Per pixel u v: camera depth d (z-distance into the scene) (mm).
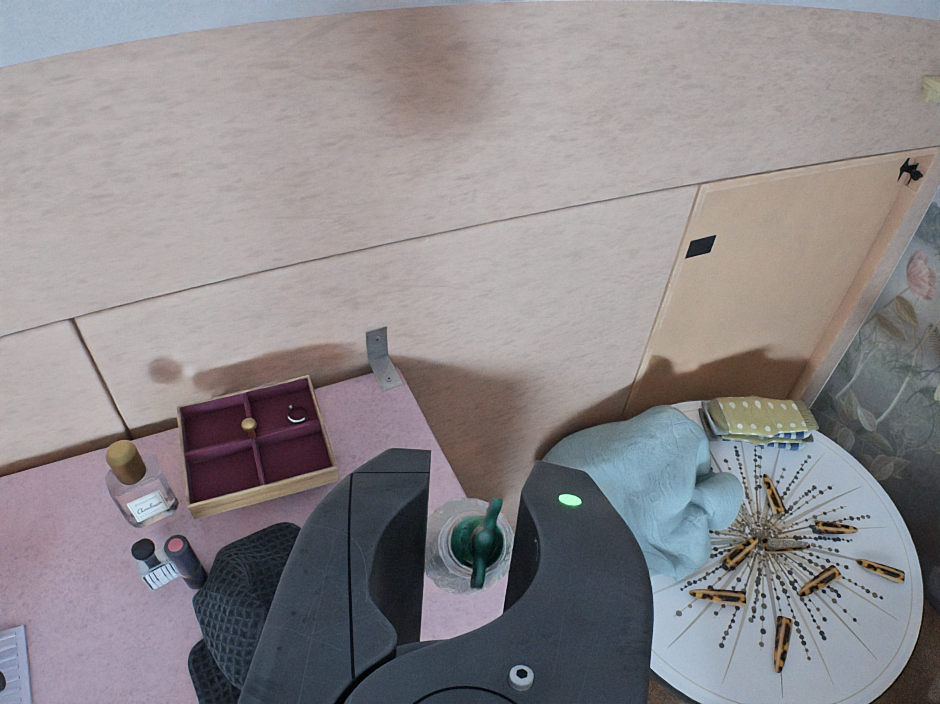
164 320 572
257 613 468
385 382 707
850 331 1366
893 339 1302
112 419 620
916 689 1181
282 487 539
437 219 640
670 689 763
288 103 491
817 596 859
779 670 769
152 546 477
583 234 751
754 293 1097
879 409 1380
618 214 754
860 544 925
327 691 93
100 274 512
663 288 902
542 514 144
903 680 1198
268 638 101
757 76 697
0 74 374
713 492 883
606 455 920
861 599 855
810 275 1153
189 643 481
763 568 891
